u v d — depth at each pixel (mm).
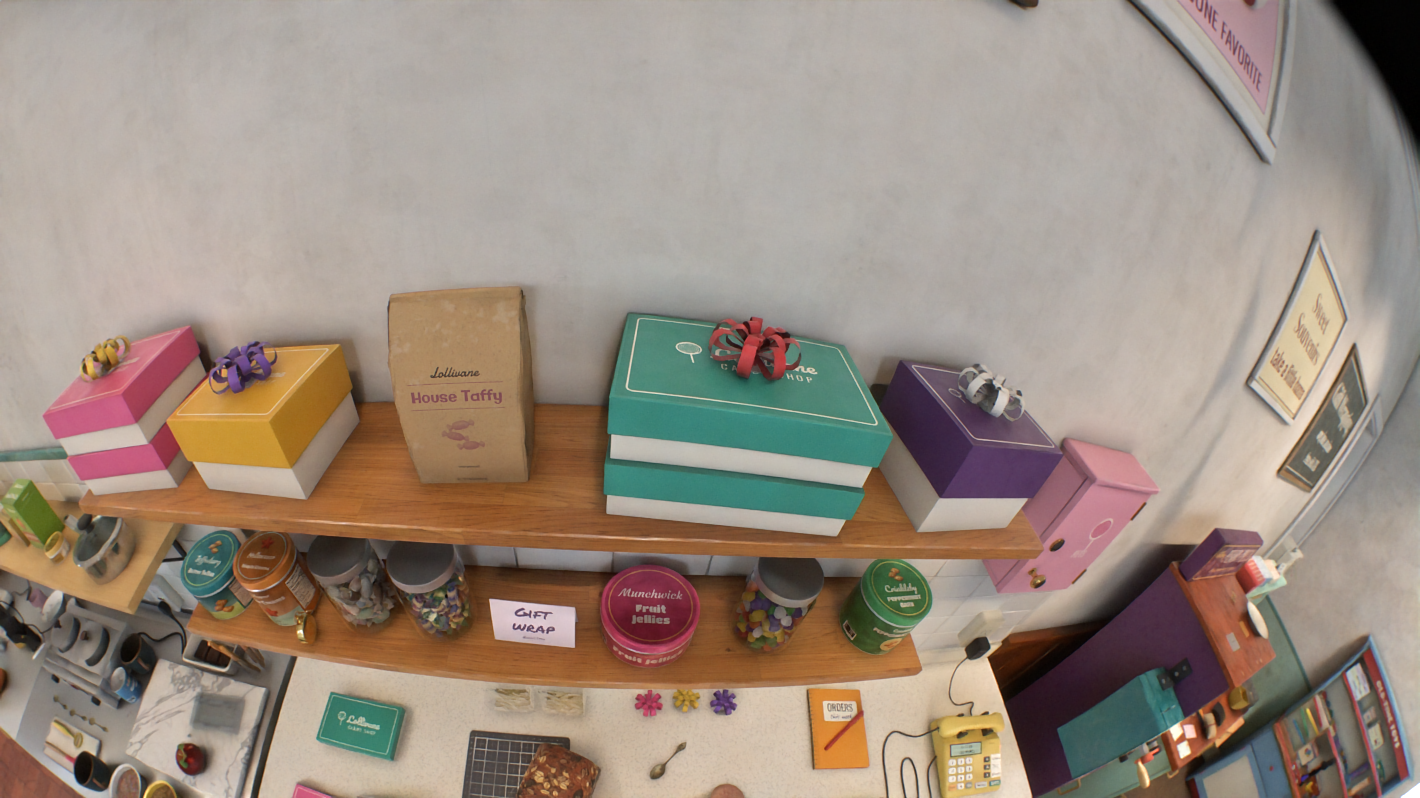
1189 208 274
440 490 433
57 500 581
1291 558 912
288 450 364
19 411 396
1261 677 1237
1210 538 629
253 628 613
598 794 878
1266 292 300
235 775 715
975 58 243
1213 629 601
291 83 243
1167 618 744
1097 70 203
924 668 1132
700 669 676
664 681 659
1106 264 372
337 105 274
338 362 426
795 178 362
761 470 391
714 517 429
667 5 246
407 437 393
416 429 388
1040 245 376
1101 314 424
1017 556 468
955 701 1064
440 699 974
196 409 336
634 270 433
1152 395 506
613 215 391
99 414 290
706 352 406
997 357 492
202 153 261
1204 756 1544
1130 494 550
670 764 937
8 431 416
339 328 449
